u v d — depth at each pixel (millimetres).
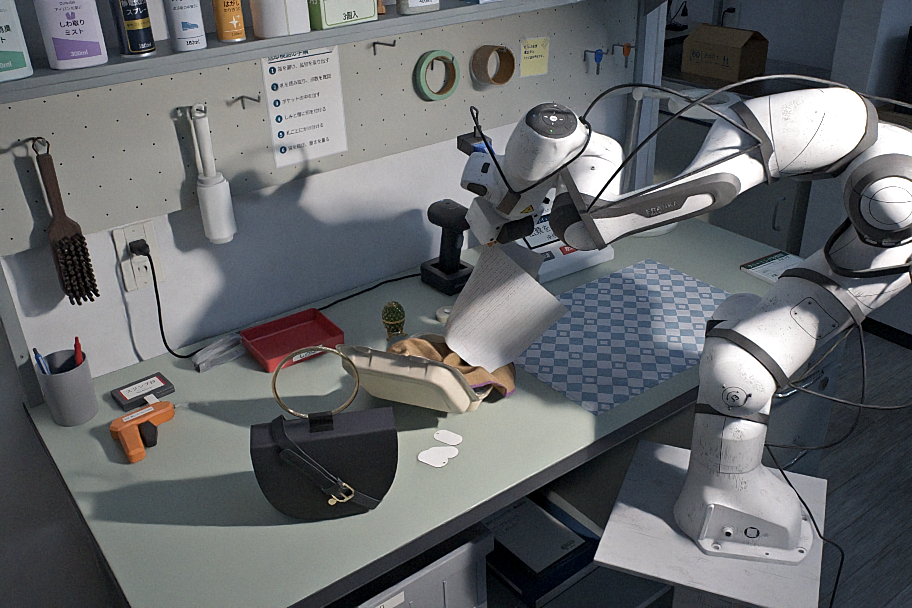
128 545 1209
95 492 1312
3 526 1612
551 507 2117
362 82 1682
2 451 1557
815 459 2015
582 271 1916
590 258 1916
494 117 1915
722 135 1129
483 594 1695
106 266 1546
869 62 2830
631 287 1837
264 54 1359
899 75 2975
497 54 1854
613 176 1107
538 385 1526
